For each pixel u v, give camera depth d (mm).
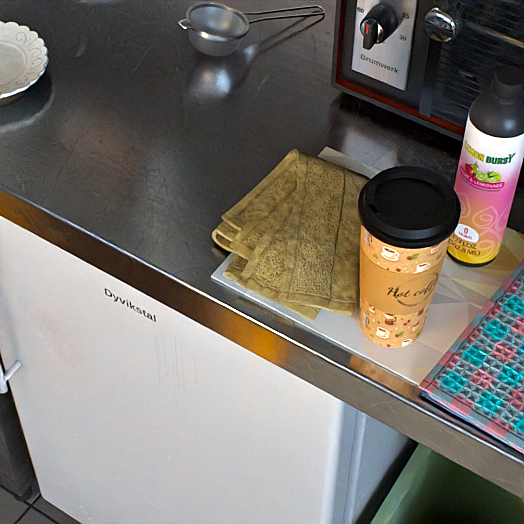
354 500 1388
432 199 901
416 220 887
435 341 1004
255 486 1365
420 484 1525
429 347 1000
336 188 1080
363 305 981
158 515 1620
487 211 994
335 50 1170
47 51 1241
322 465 1230
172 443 1425
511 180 970
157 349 1279
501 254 1067
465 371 973
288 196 1088
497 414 944
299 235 1044
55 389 1535
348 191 1077
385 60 1146
